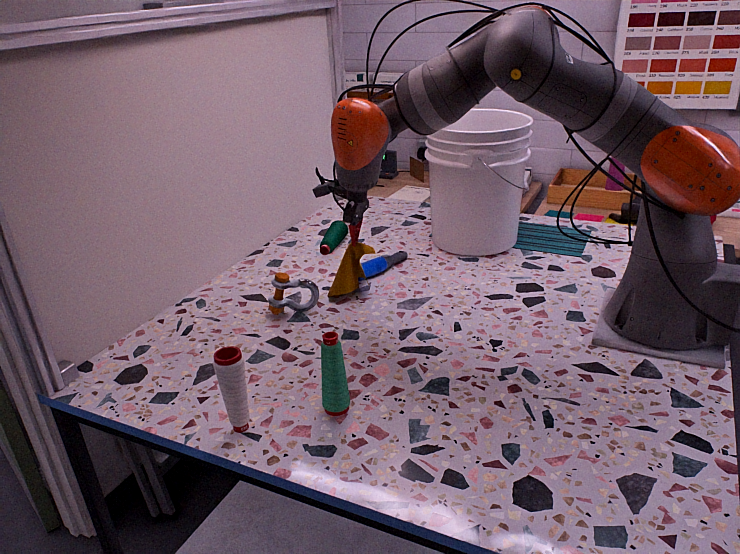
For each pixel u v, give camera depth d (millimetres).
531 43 1057
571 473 1001
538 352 1319
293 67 1902
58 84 1193
